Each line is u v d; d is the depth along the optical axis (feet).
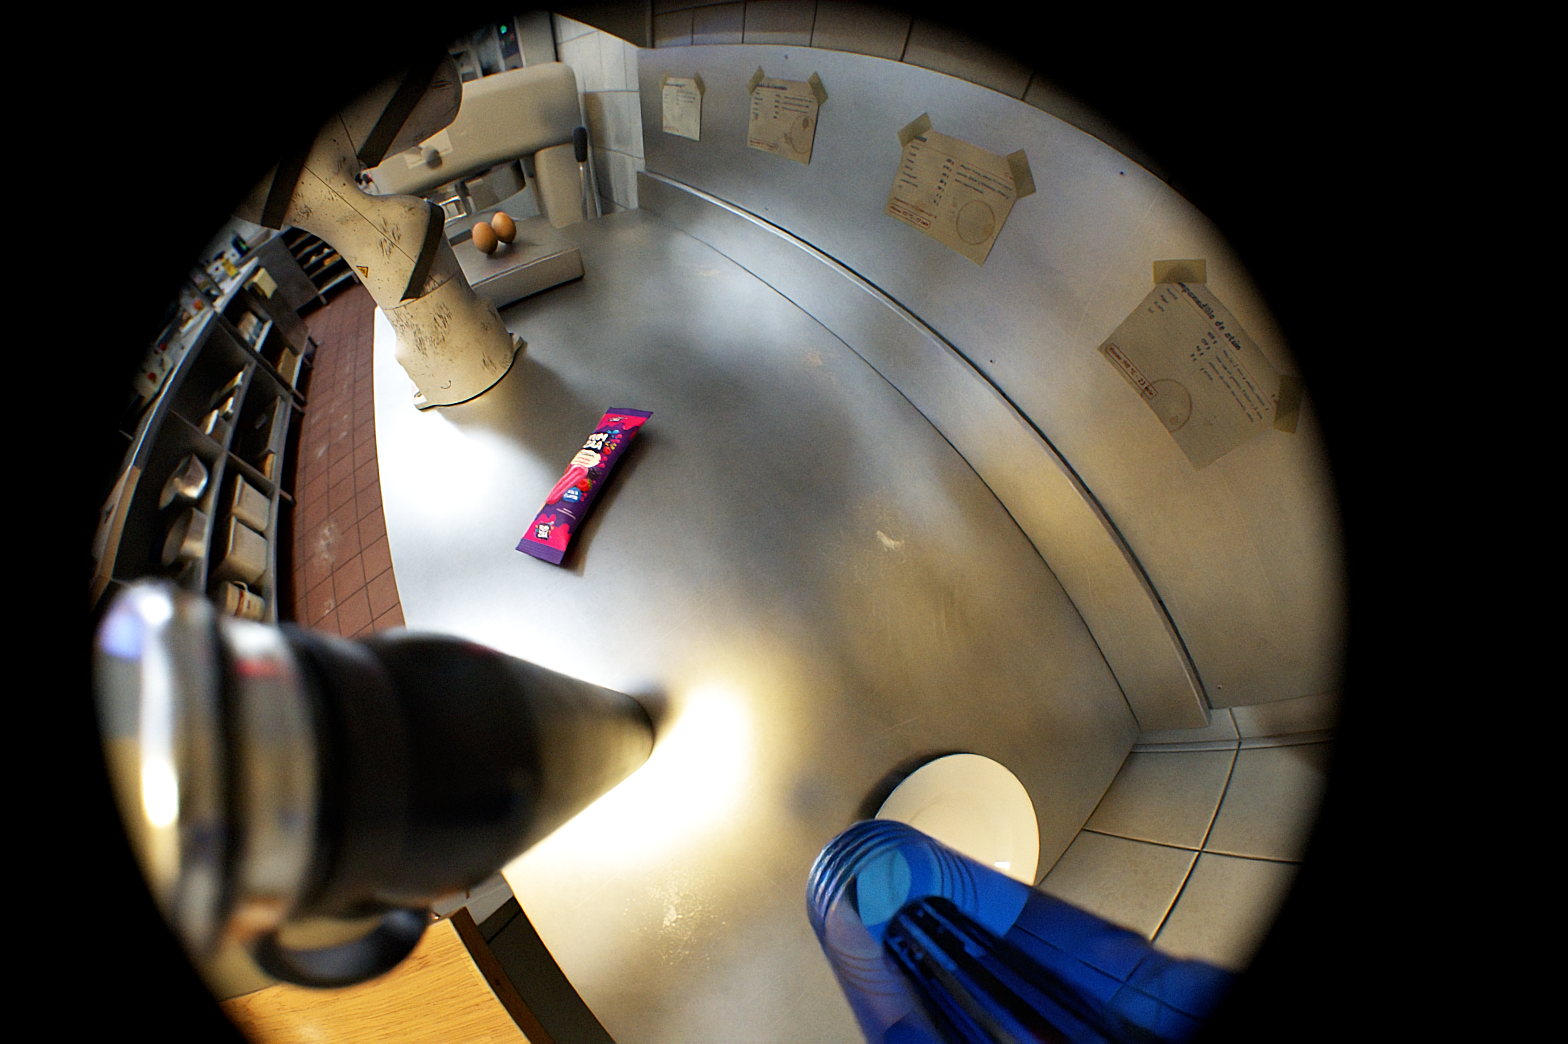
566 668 0.973
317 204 0.392
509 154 1.498
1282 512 0.376
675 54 0.835
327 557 4.087
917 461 1.262
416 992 0.644
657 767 0.911
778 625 1.040
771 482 1.184
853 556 1.118
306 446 4.742
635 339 1.397
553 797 0.280
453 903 1.523
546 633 0.998
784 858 0.855
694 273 1.613
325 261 5.541
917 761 0.942
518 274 1.370
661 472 1.175
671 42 0.783
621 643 1.002
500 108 1.147
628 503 1.134
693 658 1.000
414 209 0.615
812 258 1.279
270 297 3.621
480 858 0.195
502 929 0.903
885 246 1.029
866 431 1.288
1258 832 0.385
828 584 1.085
